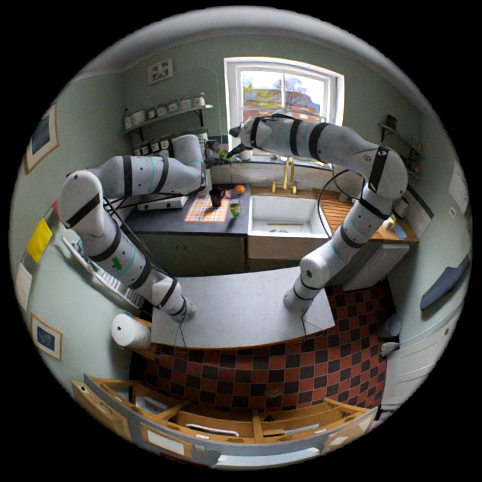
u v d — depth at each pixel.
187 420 0.426
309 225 1.333
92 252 0.191
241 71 0.683
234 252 1.107
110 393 0.265
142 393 0.633
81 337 0.420
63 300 0.374
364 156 0.185
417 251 0.806
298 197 1.231
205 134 0.893
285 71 0.636
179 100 0.756
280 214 1.348
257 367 1.045
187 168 0.415
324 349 1.078
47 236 0.257
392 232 0.877
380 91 0.342
